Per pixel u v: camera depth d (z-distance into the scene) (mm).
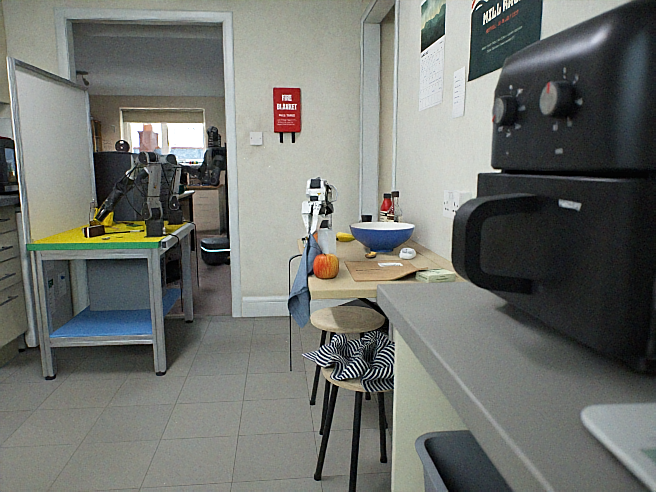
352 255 1822
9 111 3210
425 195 1991
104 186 4091
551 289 466
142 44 4099
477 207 479
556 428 338
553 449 313
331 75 3388
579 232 423
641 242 378
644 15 374
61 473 1762
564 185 442
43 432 2032
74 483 1707
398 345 752
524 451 311
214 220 7598
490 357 463
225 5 3243
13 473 1759
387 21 3367
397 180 2448
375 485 1702
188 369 2668
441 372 455
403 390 766
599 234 398
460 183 1609
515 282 498
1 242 2579
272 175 3458
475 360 456
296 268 3586
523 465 303
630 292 384
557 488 275
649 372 428
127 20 3206
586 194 412
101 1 3160
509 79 537
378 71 3345
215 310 3747
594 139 405
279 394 2379
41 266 2428
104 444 1948
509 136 537
